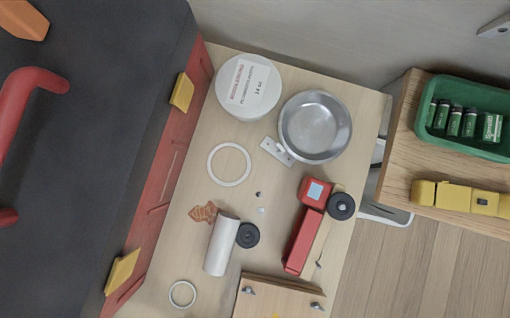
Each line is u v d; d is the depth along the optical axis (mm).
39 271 245
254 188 430
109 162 253
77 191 251
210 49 448
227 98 365
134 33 263
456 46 349
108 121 256
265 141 432
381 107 439
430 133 410
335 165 432
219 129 437
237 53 447
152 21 264
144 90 258
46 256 246
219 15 447
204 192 429
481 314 1273
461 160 412
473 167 411
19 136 255
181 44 273
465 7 286
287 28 425
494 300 1278
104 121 256
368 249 1297
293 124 435
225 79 368
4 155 216
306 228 370
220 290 417
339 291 1282
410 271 1289
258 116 367
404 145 414
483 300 1278
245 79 367
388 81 500
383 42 386
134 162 253
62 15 264
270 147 431
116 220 252
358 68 485
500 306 1276
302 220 408
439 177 410
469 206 381
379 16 335
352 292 1282
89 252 246
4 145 213
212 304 416
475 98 399
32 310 243
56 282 244
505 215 380
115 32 263
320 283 418
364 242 1300
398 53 402
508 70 369
